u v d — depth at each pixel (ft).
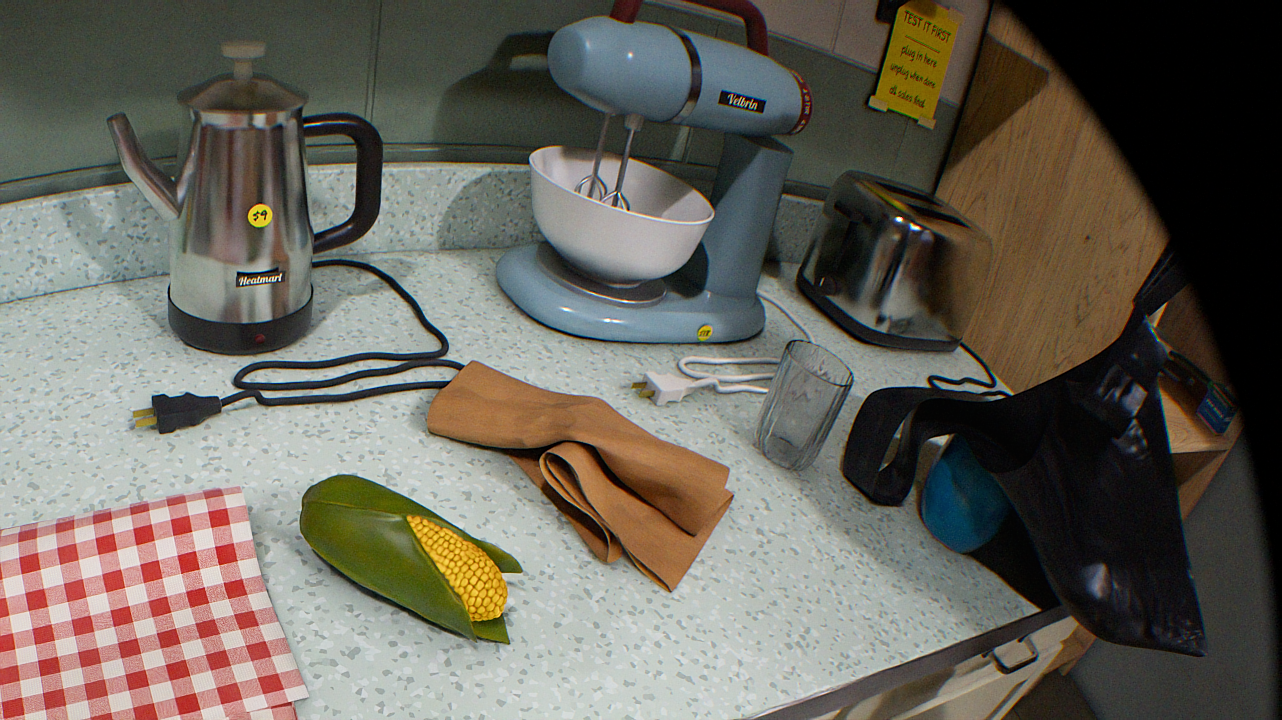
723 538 1.991
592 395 2.310
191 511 1.779
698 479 1.846
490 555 1.709
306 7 2.033
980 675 2.517
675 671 1.738
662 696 1.699
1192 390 3.596
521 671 1.723
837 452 2.273
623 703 1.685
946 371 2.761
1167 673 4.570
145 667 1.666
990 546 2.095
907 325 2.644
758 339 2.641
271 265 2.116
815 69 2.391
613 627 1.801
